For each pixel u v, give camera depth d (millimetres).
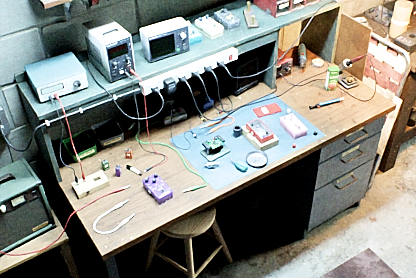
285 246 2740
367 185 2802
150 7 2170
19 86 1984
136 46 2177
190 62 2106
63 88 1903
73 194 2040
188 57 2103
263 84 2555
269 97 2471
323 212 2686
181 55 2115
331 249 2718
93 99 1938
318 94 2482
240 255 2706
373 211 2902
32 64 1955
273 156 2167
